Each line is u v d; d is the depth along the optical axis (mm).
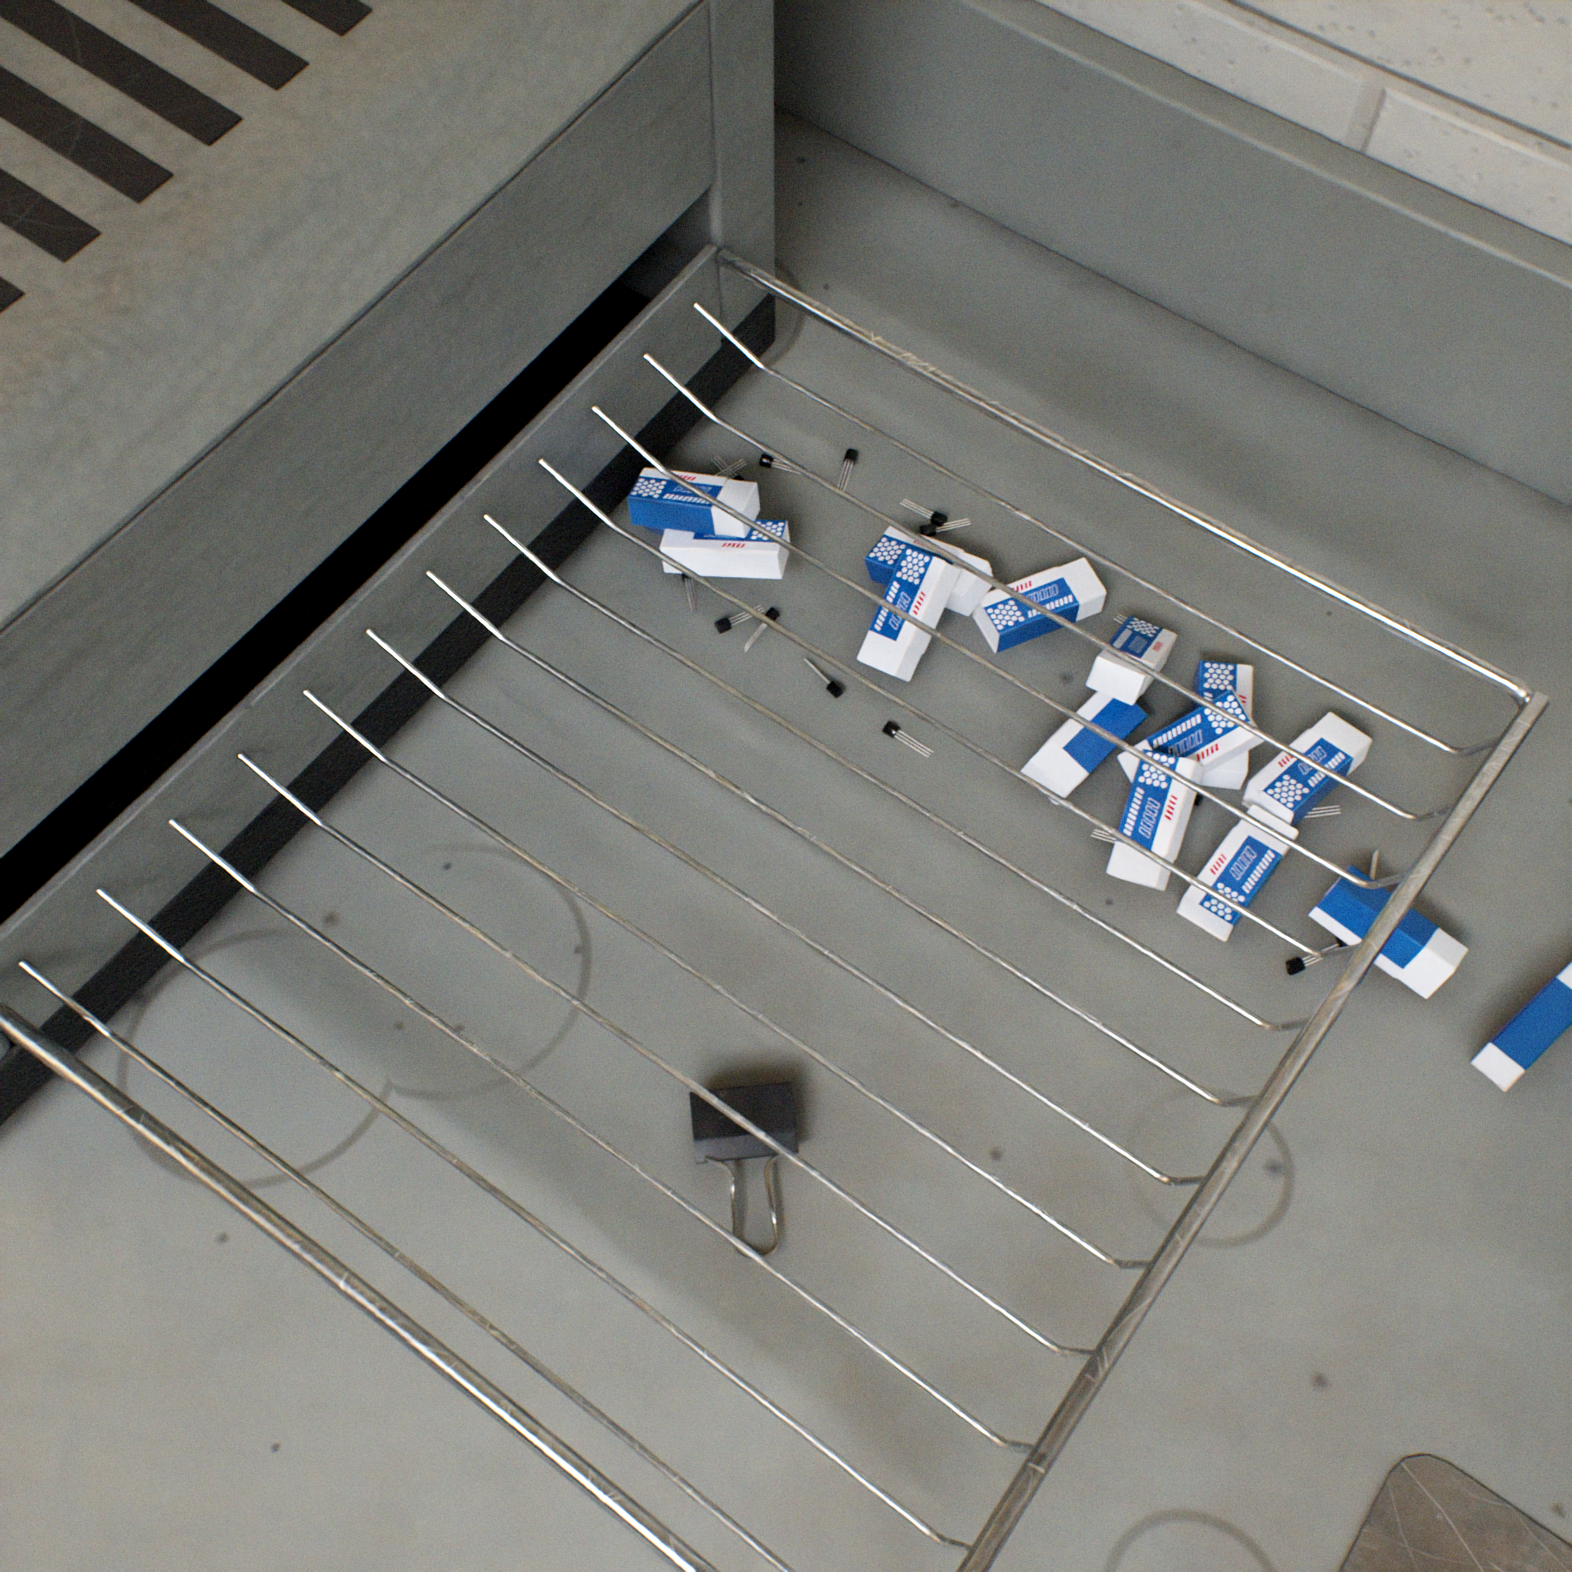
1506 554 708
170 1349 574
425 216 528
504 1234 588
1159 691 681
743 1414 562
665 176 612
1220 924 628
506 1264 584
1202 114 690
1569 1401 565
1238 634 616
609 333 711
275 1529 550
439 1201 594
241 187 503
